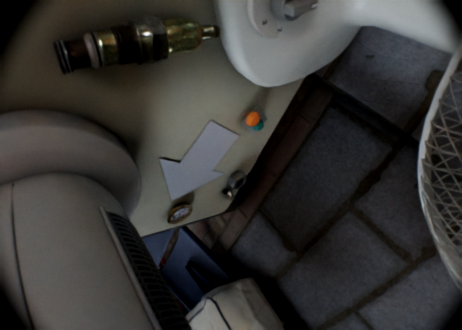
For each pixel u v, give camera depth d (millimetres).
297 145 747
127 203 223
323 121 681
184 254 1036
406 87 443
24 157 137
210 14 197
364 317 631
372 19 193
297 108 736
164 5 170
